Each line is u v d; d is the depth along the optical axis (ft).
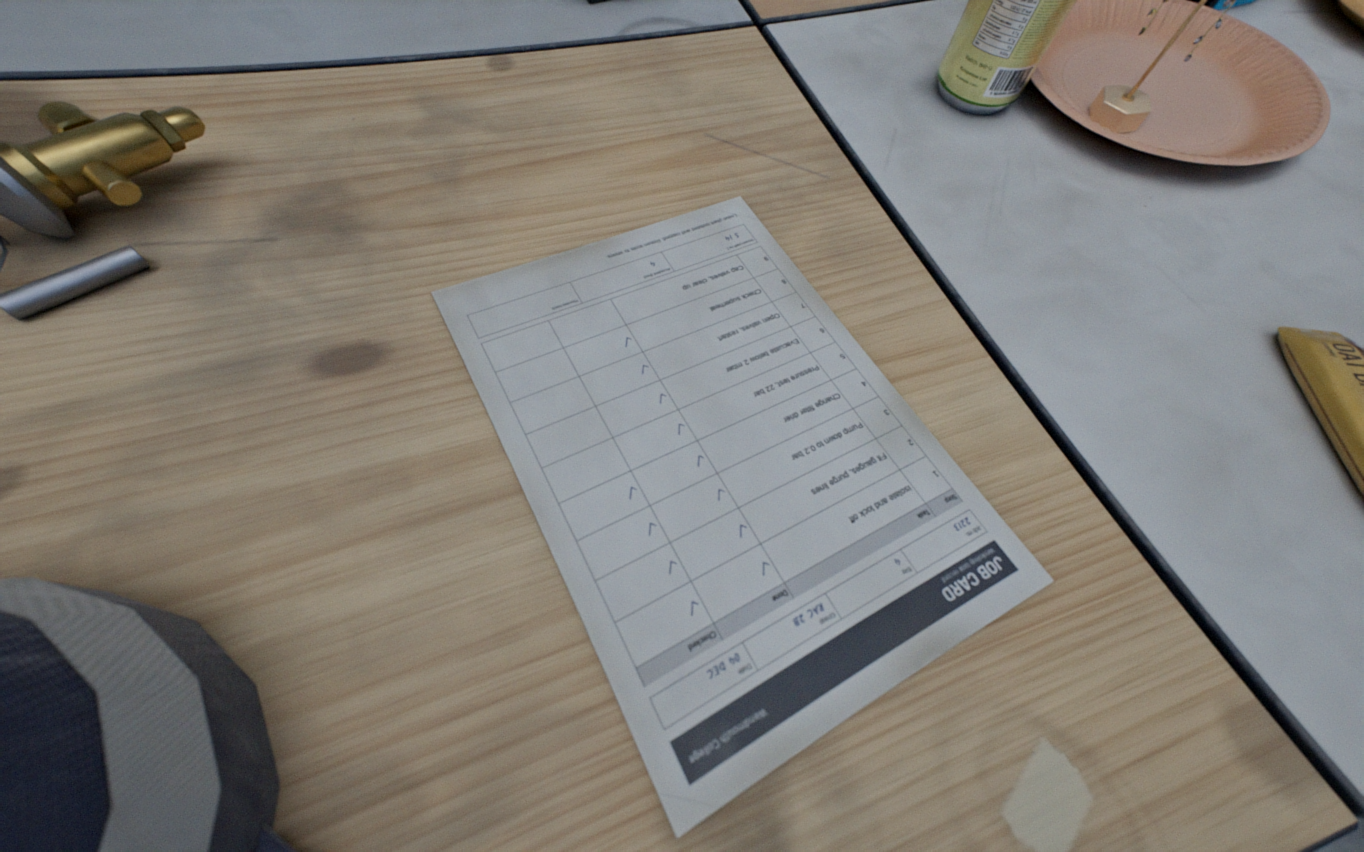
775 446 1.077
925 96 1.654
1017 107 1.665
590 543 0.958
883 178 1.476
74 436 0.974
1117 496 1.105
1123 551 1.053
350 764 0.798
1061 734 0.901
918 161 1.520
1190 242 1.457
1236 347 1.307
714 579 0.949
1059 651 0.958
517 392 1.079
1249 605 1.029
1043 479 1.107
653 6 1.734
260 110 1.363
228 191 1.243
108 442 0.973
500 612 0.901
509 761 0.813
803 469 1.060
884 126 1.575
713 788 0.815
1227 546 1.078
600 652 0.882
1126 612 1.001
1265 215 1.524
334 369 1.072
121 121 1.128
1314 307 1.383
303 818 0.769
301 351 1.083
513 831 0.779
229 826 0.699
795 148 1.500
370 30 1.541
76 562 0.888
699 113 1.528
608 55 1.604
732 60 1.650
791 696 0.879
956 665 0.931
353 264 1.188
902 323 1.257
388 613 0.887
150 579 0.884
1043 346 1.262
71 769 0.597
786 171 1.455
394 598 0.898
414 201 1.285
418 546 0.937
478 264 1.221
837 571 0.976
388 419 1.036
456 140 1.388
